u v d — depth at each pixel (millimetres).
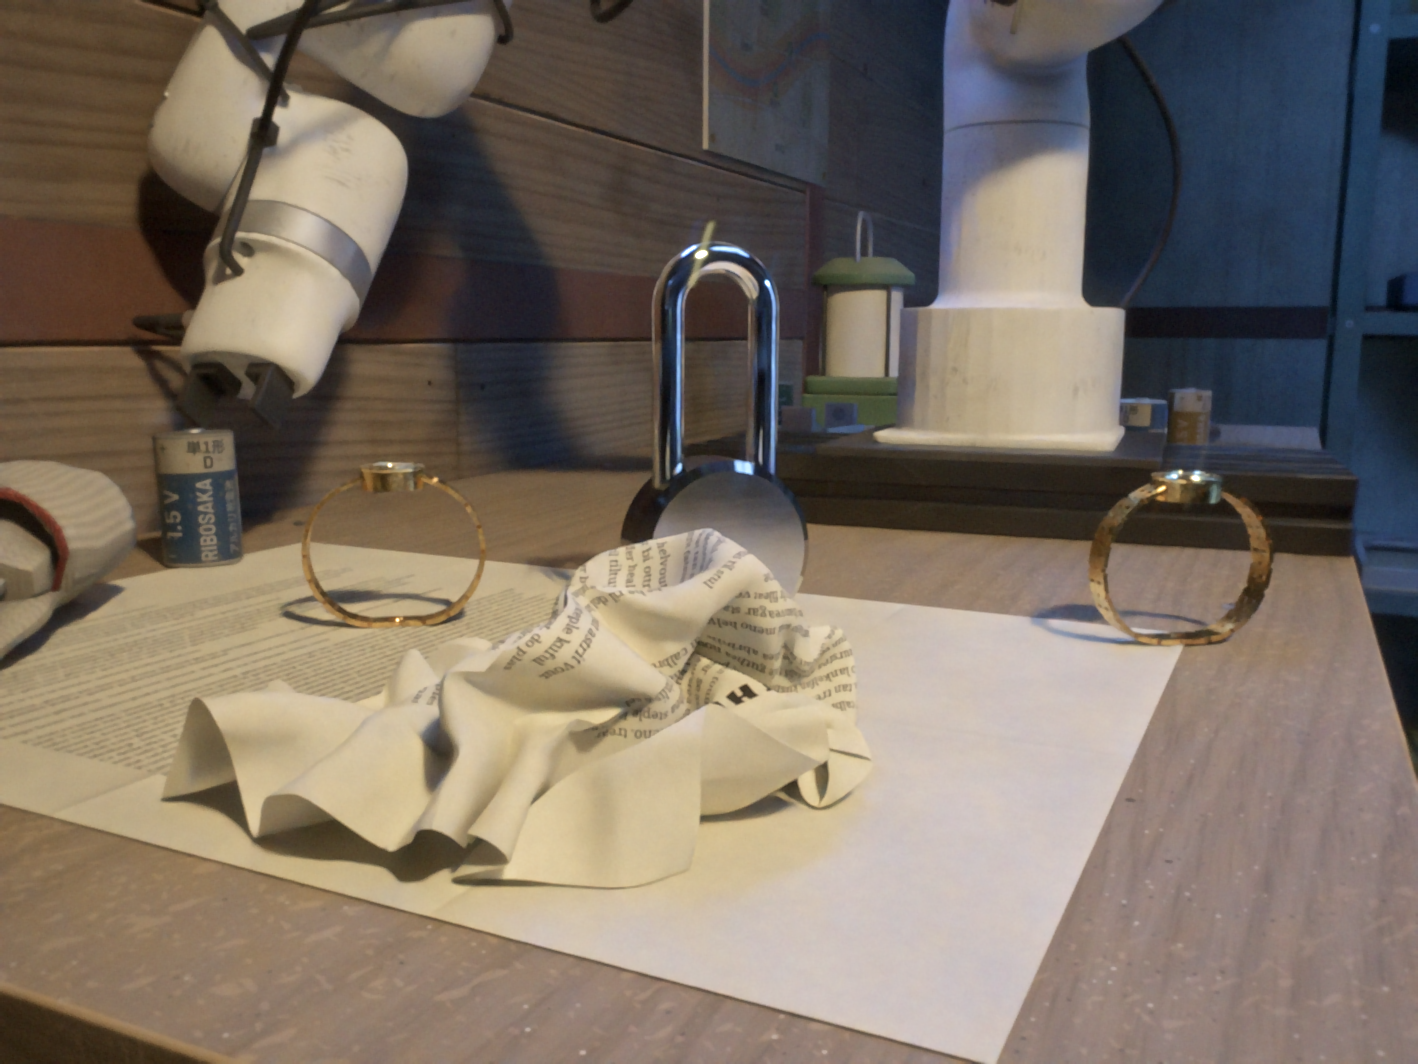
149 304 656
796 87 1455
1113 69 2372
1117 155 2390
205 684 376
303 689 371
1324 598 511
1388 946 220
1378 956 217
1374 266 2233
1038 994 203
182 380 683
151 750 317
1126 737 331
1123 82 2367
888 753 317
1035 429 666
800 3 1447
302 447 770
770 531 452
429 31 611
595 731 261
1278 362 2321
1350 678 392
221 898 236
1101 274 2432
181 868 249
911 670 395
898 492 686
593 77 1051
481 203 920
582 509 754
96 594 502
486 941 220
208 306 591
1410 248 2206
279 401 586
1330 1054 187
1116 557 602
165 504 556
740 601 281
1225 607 489
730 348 1352
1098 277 2435
